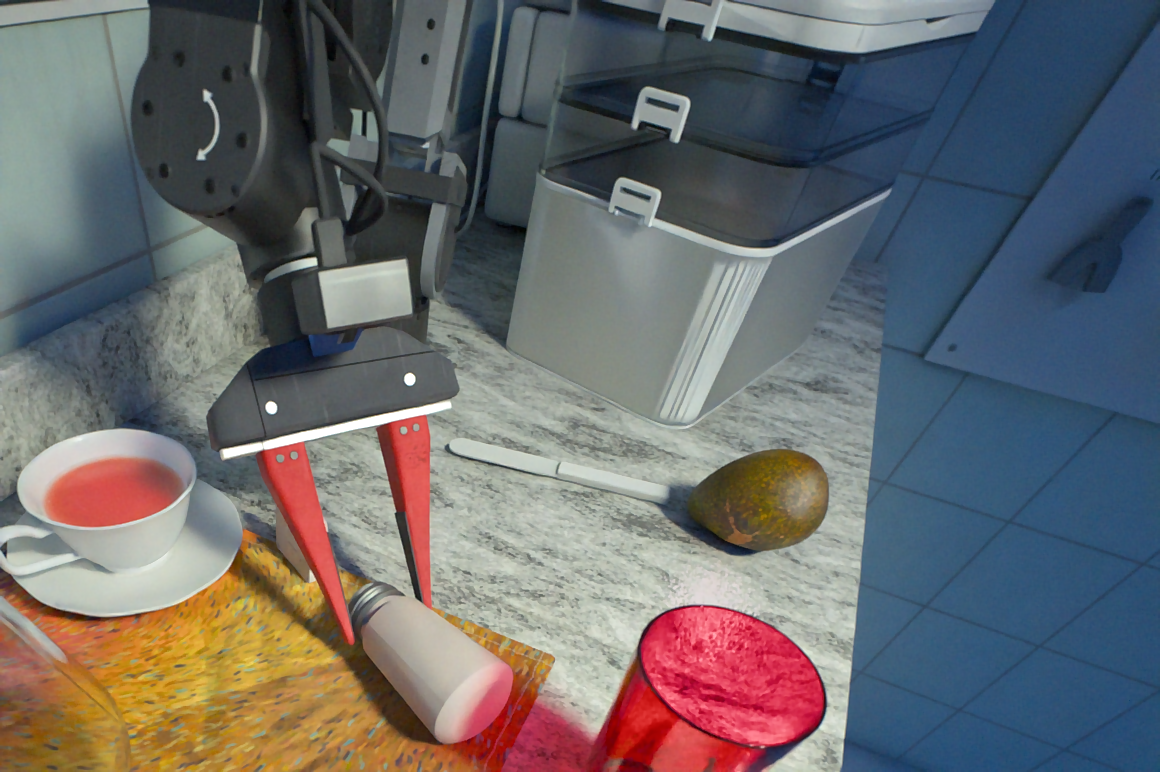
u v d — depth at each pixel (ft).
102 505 1.347
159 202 1.716
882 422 3.607
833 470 1.975
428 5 1.444
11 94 1.307
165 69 0.833
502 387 2.120
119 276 1.699
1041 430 3.327
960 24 1.695
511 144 2.715
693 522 1.758
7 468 1.554
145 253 1.742
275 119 0.856
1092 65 2.517
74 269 1.579
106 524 1.312
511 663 1.395
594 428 2.011
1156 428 3.132
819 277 2.109
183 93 0.838
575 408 2.076
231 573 1.492
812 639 1.519
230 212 0.893
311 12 0.851
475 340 2.308
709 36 1.457
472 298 2.522
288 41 0.862
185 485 1.397
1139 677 3.905
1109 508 3.420
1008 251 2.911
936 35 1.620
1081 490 3.421
